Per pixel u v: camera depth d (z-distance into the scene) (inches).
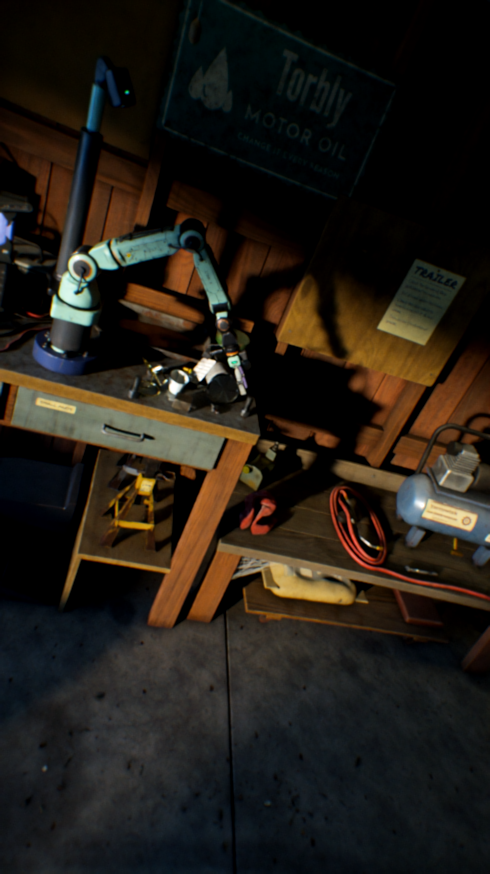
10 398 68.54
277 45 73.40
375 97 77.15
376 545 96.62
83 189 64.46
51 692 78.43
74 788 71.54
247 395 79.93
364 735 89.64
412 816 83.59
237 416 74.85
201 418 71.58
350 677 96.40
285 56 74.01
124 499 87.43
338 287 89.14
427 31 76.06
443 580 95.98
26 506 91.93
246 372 85.03
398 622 104.29
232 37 72.61
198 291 91.70
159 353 79.78
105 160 79.65
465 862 82.07
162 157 78.32
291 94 76.01
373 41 77.58
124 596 92.75
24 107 77.49
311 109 77.05
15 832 67.09
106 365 73.32
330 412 105.25
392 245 86.64
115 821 70.56
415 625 105.29
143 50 75.45
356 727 90.11
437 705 98.81
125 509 83.06
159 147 77.72
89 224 85.37
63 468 99.73
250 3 74.39
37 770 71.68
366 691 95.54
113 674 82.80
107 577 94.38
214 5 71.04
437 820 84.58
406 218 89.04
